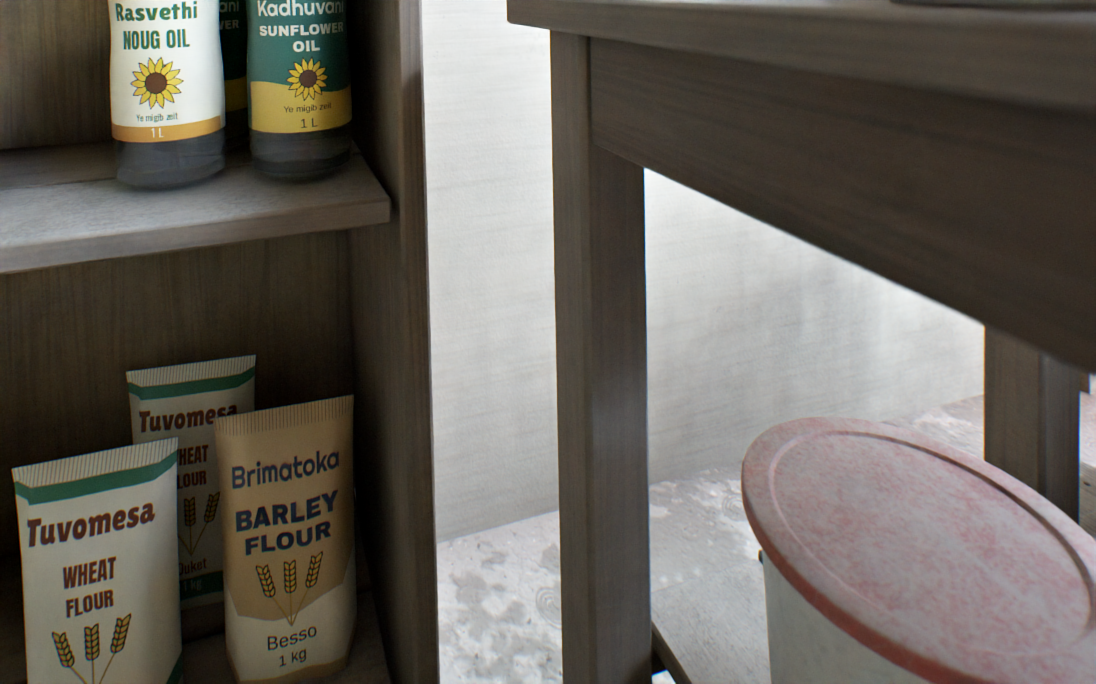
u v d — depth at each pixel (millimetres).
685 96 325
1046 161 178
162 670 484
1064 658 264
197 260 680
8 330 633
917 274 214
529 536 779
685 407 864
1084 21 147
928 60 179
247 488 508
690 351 864
